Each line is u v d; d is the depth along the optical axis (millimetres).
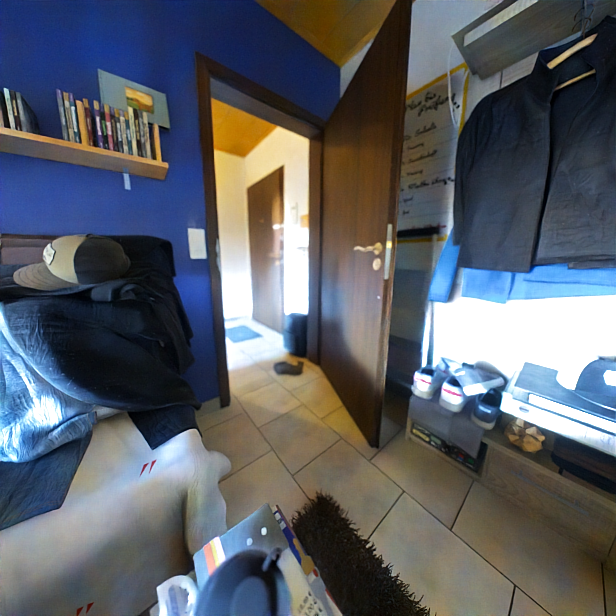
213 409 1343
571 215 631
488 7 772
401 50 767
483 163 795
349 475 945
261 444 1107
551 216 663
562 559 658
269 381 1682
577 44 612
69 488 446
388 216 872
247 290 3368
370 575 628
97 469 489
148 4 895
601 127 571
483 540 713
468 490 876
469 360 1130
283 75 1318
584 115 605
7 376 509
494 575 630
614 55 545
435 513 796
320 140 1583
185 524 517
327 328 1649
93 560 417
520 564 651
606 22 570
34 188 783
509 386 847
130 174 947
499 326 1017
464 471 938
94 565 419
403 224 1352
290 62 1333
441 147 1141
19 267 631
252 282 3193
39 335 532
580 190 613
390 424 1237
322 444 1106
